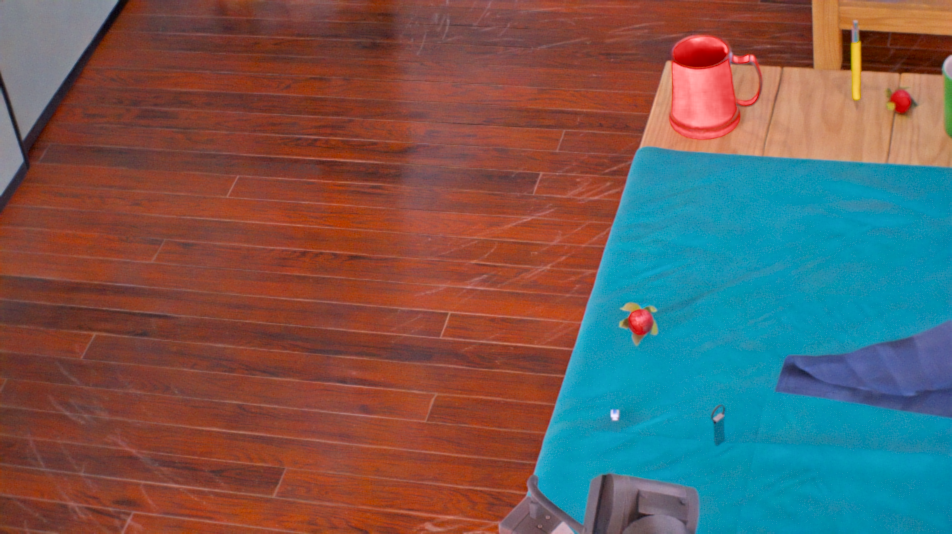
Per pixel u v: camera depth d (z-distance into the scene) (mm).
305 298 3628
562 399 2269
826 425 2187
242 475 3304
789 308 2337
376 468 3279
